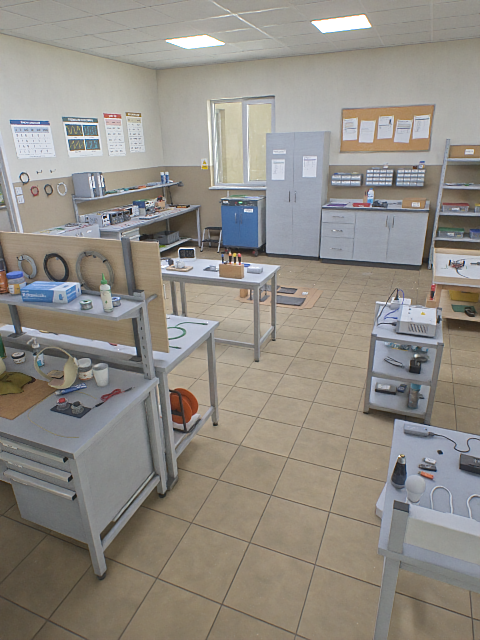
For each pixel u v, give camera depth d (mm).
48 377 2076
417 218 6024
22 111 5031
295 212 6793
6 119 4856
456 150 5748
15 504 2387
